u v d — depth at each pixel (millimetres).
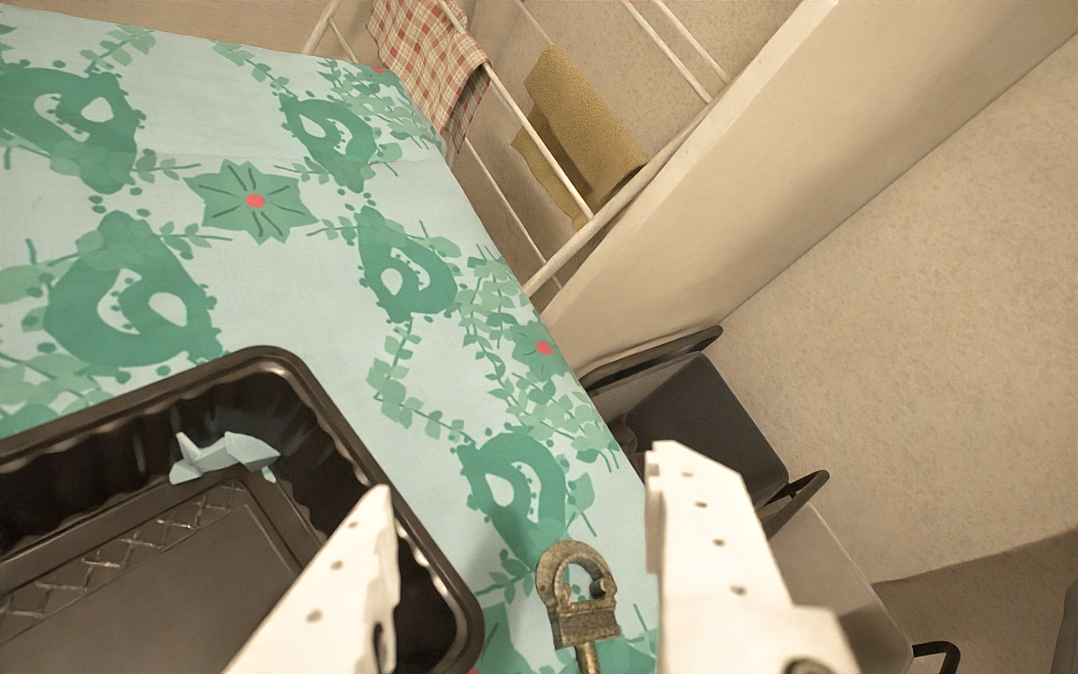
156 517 154
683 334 918
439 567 155
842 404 886
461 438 221
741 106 358
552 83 850
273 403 171
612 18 1054
